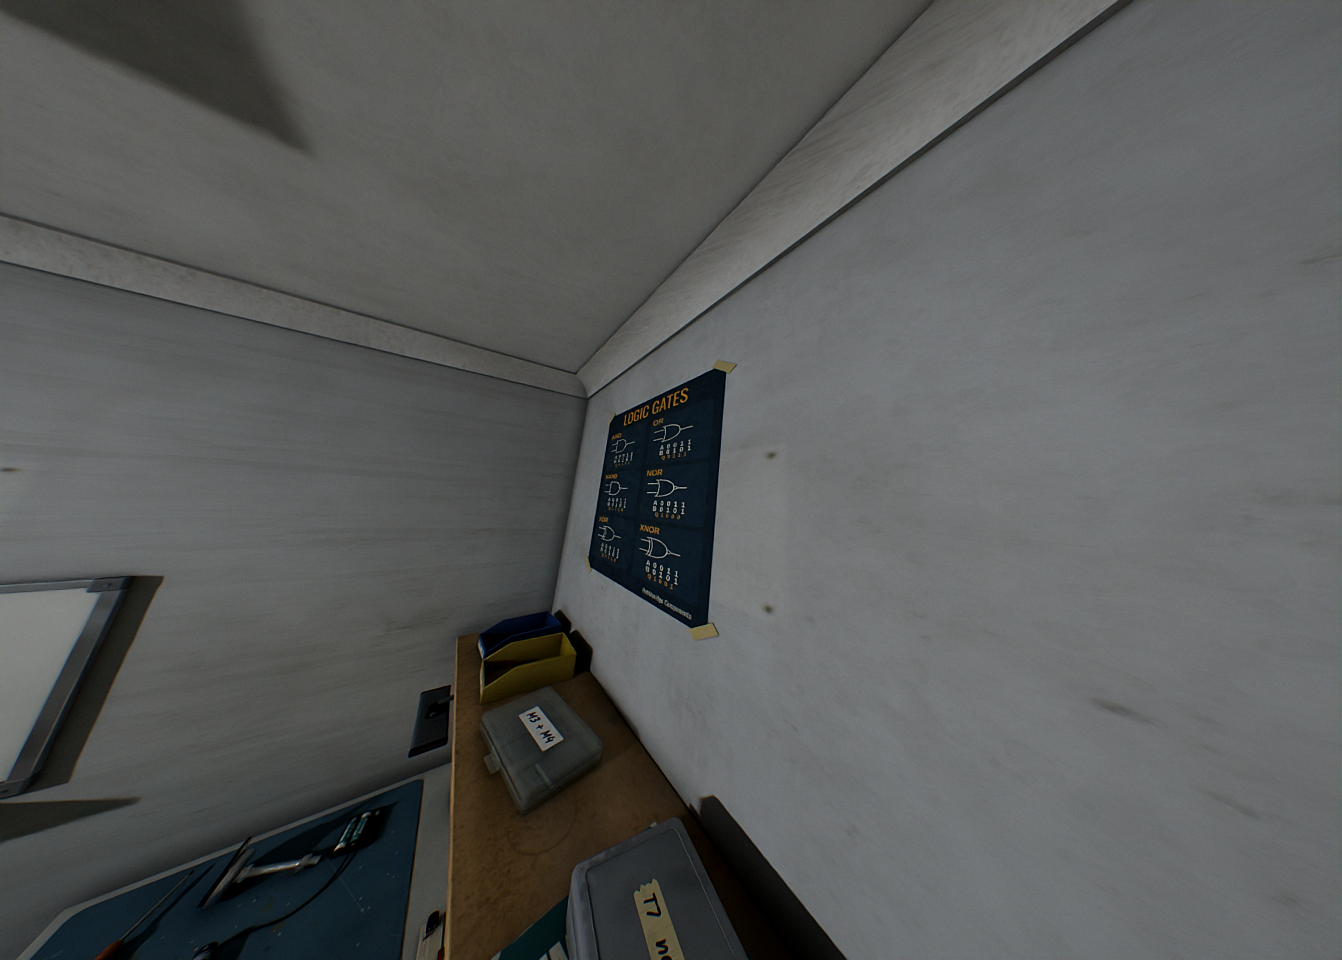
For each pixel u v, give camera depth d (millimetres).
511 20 235
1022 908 152
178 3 233
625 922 205
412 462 709
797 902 230
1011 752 165
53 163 356
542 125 300
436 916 412
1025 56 218
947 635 195
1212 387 141
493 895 251
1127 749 139
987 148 234
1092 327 173
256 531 563
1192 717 129
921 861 183
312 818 538
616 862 239
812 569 274
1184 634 134
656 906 214
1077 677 153
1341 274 124
